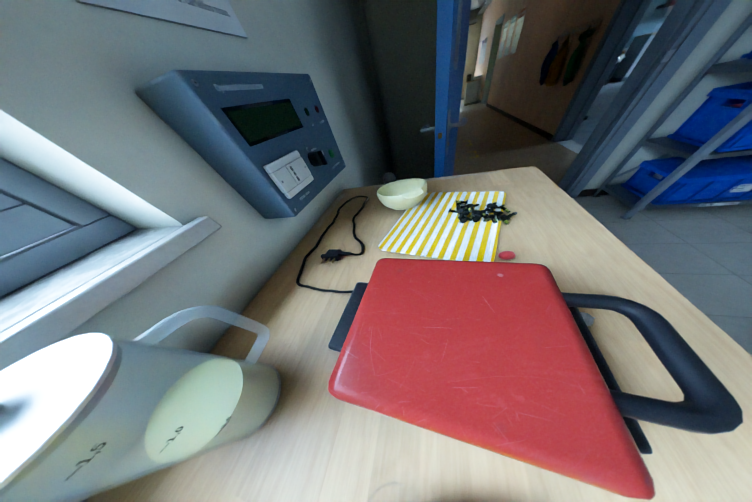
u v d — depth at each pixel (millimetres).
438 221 453
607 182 1498
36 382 115
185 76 219
